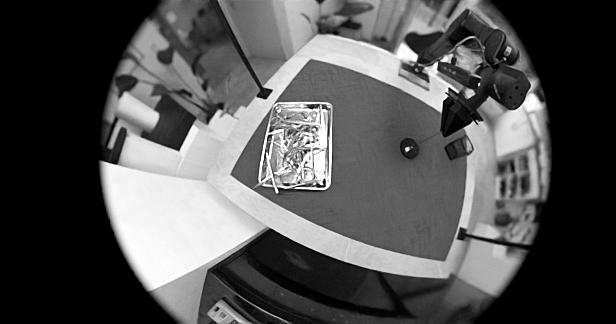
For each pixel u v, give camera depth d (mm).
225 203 429
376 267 316
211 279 138
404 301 248
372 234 351
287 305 167
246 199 379
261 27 1134
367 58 580
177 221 174
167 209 173
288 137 440
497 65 84
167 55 414
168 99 364
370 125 457
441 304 194
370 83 520
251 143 435
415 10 810
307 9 1066
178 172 336
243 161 416
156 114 318
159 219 130
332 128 452
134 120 196
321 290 259
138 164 161
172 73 772
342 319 161
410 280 418
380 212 371
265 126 454
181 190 281
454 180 394
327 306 199
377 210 373
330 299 230
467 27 128
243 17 989
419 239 337
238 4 783
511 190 795
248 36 1324
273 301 163
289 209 374
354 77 529
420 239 336
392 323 146
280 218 365
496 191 1068
